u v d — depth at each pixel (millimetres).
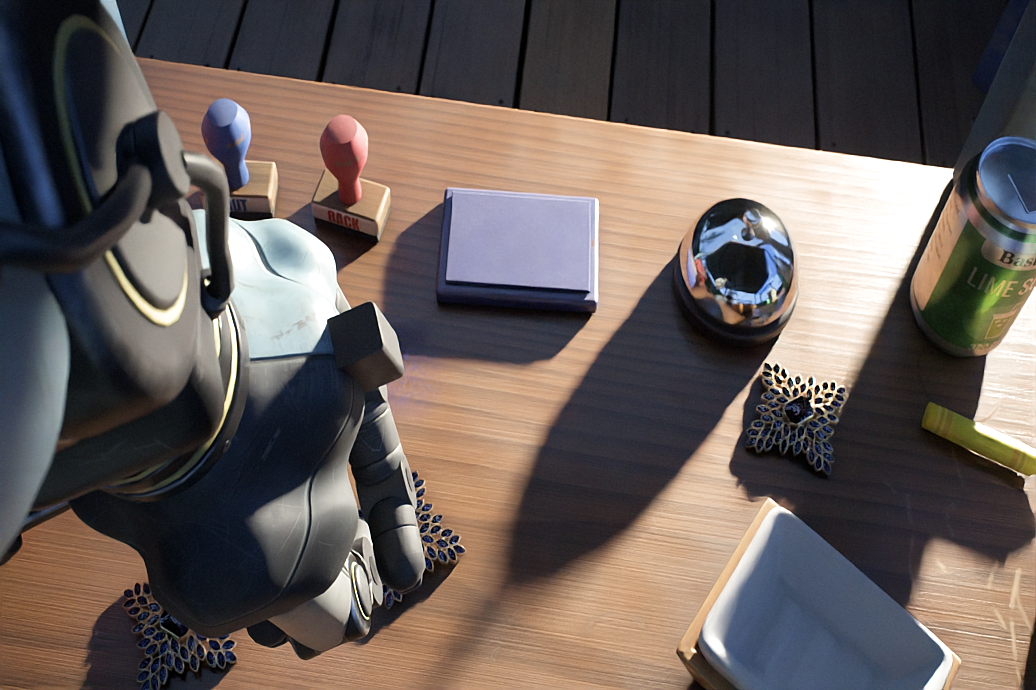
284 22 2020
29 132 187
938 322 685
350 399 349
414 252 733
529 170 769
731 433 675
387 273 724
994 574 637
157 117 219
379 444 448
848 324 715
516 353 698
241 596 331
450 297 708
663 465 664
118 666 598
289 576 341
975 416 686
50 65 200
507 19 2040
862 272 735
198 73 803
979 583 634
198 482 317
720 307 686
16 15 193
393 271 725
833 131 1931
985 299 651
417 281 722
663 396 686
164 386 219
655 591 627
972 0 2098
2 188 179
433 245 736
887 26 2056
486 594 623
